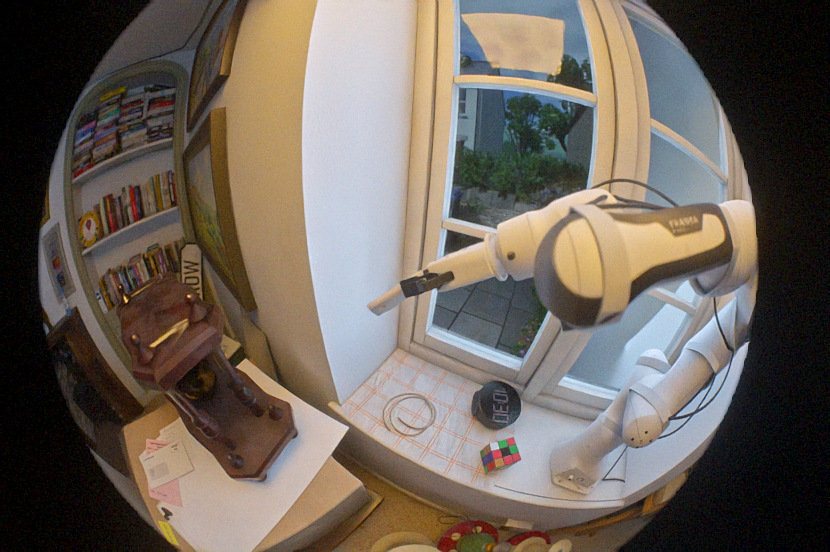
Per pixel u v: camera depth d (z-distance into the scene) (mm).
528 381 549
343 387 553
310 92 245
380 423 515
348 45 249
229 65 327
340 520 384
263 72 269
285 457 346
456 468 391
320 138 294
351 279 464
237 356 950
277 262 435
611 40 118
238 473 211
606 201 179
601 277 113
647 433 108
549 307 157
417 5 304
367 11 230
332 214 368
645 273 93
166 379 139
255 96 304
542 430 450
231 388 281
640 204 130
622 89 175
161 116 620
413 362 725
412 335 742
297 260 379
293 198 324
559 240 147
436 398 596
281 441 310
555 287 145
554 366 470
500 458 352
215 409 319
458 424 512
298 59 219
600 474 207
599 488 192
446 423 517
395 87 382
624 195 268
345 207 389
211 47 376
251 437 294
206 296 1316
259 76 279
